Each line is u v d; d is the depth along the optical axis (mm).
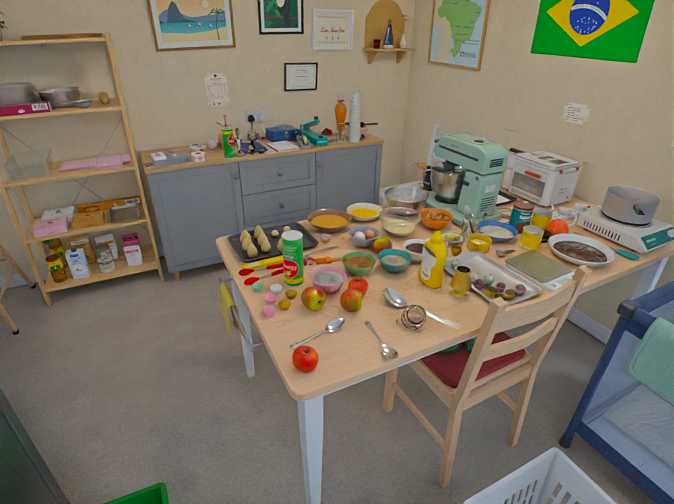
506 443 1658
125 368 2008
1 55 2072
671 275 1819
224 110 2729
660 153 1756
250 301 1271
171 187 2363
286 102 2894
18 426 1147
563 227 1620
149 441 1652
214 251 2674
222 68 2604
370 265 1392
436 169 1956
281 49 2713
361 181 2948
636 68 1766
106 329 2264
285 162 2616
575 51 1997
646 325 1241
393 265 1369
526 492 1475
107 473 1524
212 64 2567
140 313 2396
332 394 1886
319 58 2855
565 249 1542
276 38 2667
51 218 2391
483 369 1391
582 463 1573
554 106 2174
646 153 1809
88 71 2286
